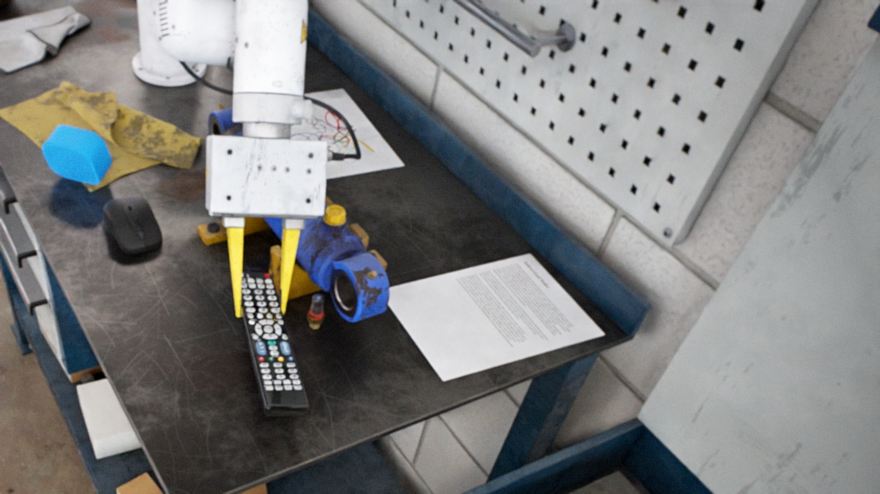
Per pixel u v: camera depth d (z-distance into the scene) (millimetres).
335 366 946
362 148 1247
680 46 843
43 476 1905
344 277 944
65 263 1034
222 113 1109
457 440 1541
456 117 1234
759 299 794
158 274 1031
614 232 1031
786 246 752
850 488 773
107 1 1521
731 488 898
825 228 715
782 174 814
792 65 772
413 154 1246
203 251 1066
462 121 1224
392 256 1083
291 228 894
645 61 886
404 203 1162
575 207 1076
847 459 766
